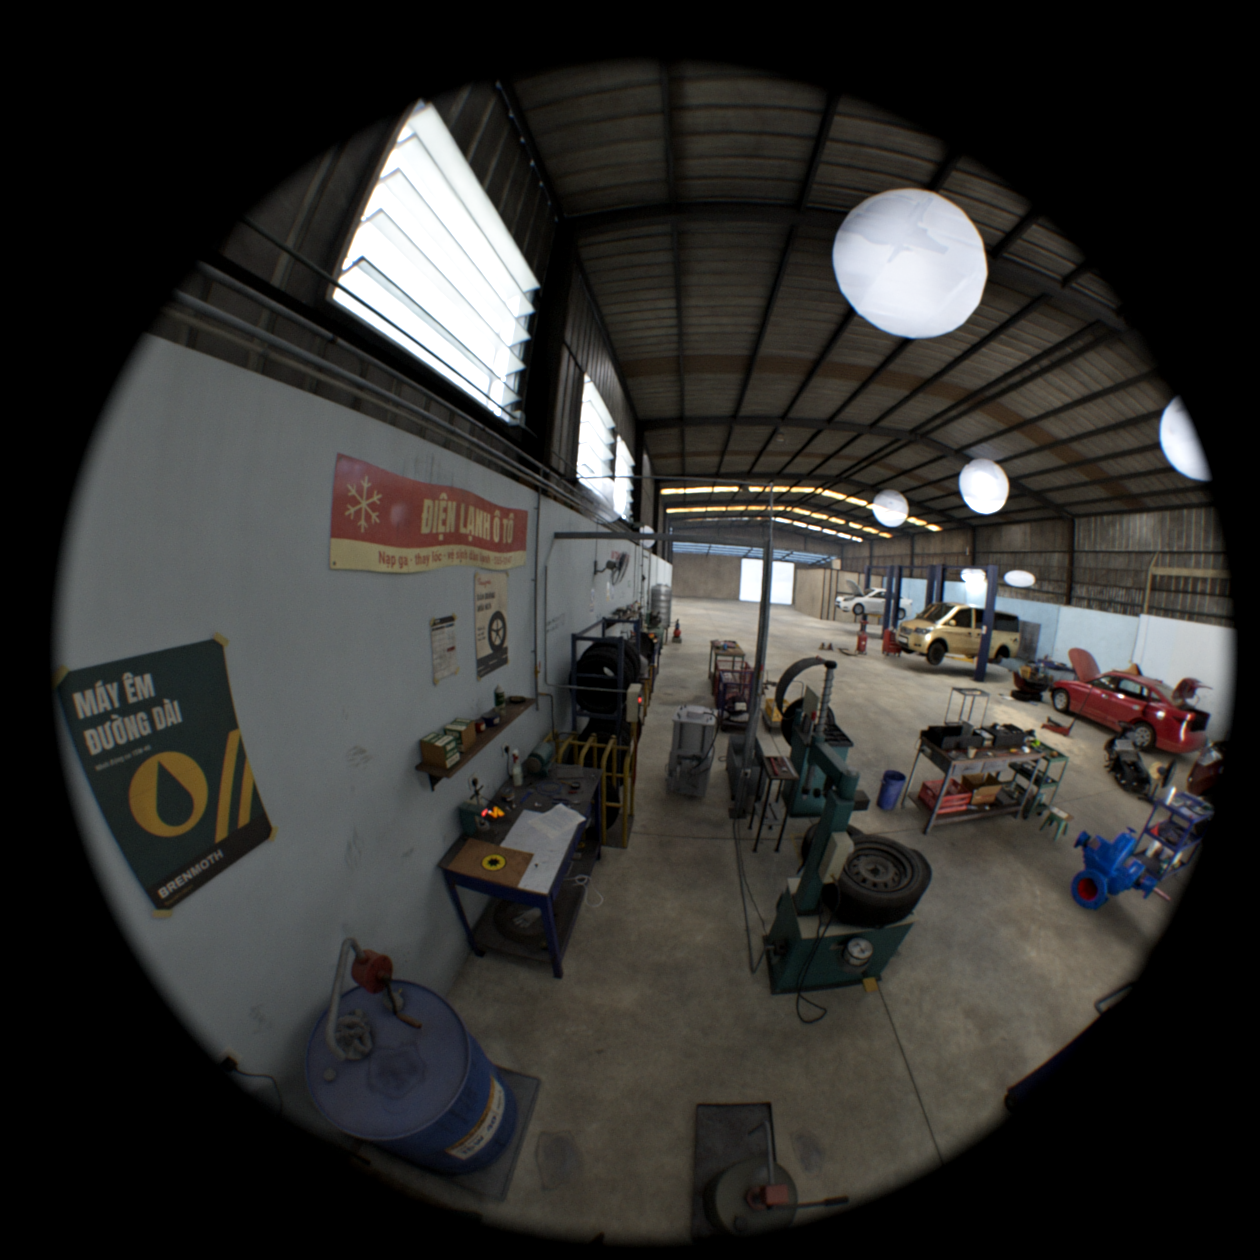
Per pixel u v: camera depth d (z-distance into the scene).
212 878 0.449
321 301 0.650
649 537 3.131
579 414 3.937
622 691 3.179
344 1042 0.536
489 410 2.011
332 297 0.670
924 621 9.852
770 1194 0.344
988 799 2.868
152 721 0.369
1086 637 6.678
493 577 2.197
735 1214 0.350
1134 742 2.642
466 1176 0.483
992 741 2.859
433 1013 0.762
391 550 1.267
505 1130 0.666
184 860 0.386
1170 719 2.599
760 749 4.147
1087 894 1.291
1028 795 2.808
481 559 2.020
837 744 3.262
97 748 0.236
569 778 2.584
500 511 2.171
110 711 0.272
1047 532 8.289
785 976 1.545
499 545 2.219
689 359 5.508
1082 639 6.850
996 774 3.215
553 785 2.478
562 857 1.771
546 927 1.573
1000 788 3.046
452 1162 0.448
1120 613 5.409
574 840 2.007
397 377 1.008
